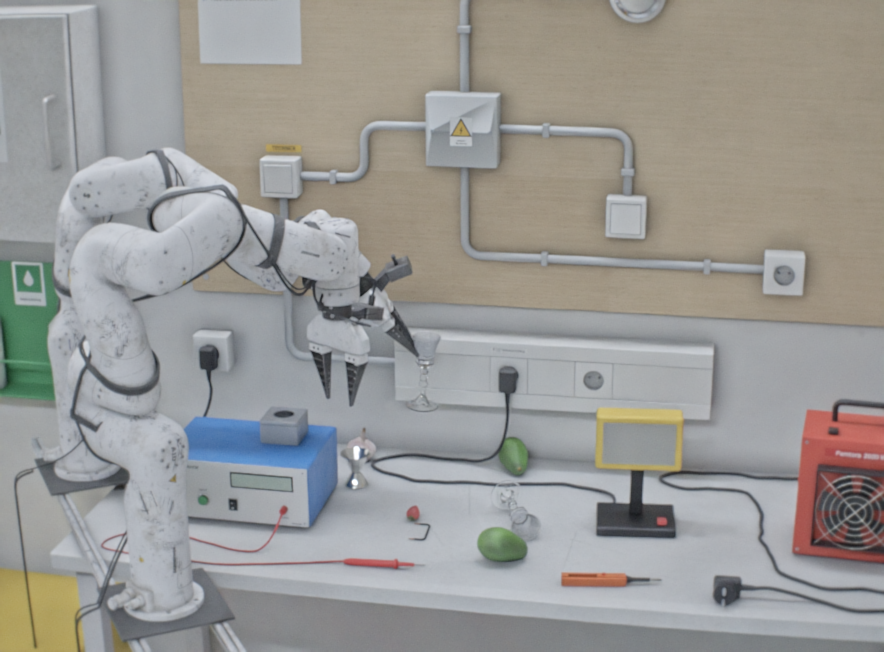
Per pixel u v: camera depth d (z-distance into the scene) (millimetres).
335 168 2735
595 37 2565
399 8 2618
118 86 2789
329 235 2254
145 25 2740
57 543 3142
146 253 1970
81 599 2512
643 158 2614
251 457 2556
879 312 2613
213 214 2038
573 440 2827
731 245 2631
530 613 2309
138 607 2208
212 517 2576
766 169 2576
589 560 2432
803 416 2721
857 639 2213
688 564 2412
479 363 2748
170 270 1991
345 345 2397
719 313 2674
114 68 2779
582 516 2596
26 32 2632
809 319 2643
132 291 2917
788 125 2544
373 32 2641
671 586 2340
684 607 2272
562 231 2686
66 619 2910
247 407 2945
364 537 2523
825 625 2216
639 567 2405
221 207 2051
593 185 2648
